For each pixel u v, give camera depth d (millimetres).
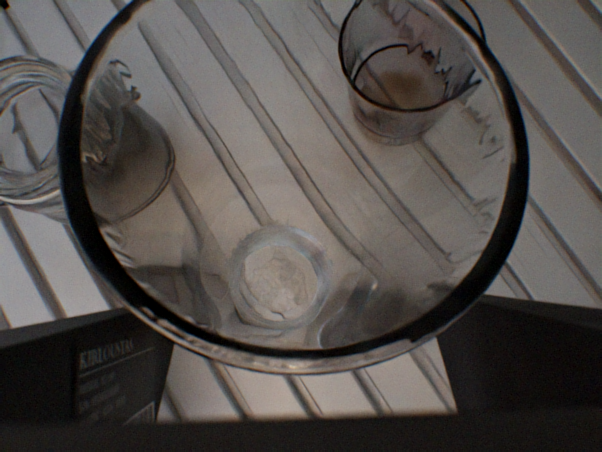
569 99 349
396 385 335
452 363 109
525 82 354
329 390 339
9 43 401
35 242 375
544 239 338
